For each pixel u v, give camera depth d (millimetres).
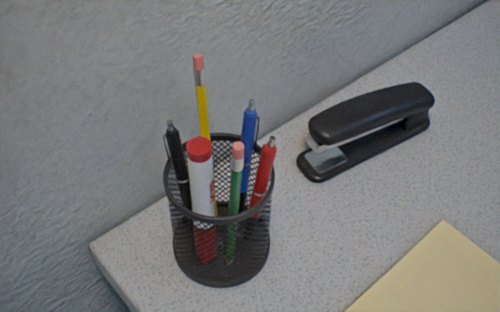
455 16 768
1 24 364
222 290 518
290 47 577
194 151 431
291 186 589
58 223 511
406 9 676
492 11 776
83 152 481
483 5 784
